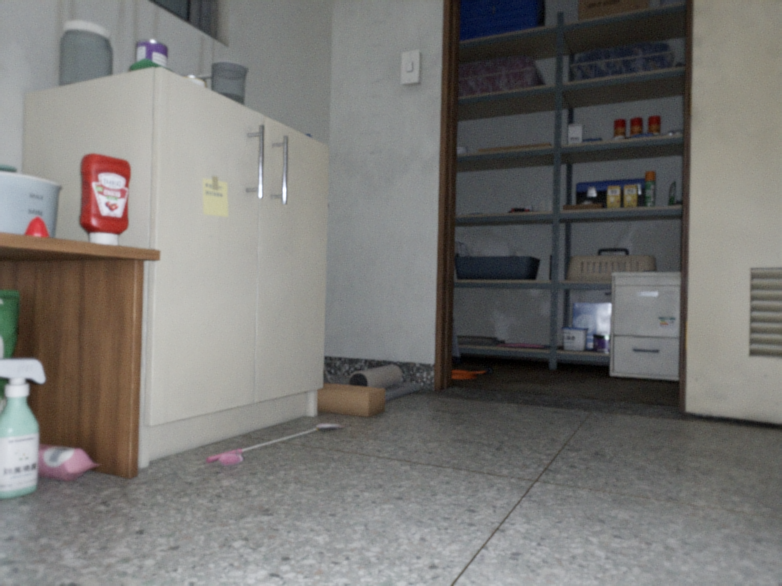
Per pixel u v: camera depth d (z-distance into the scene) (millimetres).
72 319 1145
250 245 1390
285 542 810
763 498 1052
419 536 843
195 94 1223
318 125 2412
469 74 3390
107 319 1103
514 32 3247
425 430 1543
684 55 3239
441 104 2266
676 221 3239
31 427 976
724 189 1780
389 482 1091
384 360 2355
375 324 2377
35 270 1197
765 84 1719
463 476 1141
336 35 2486
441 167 2260
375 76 2401
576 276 3126
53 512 900
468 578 718
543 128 3563
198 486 1041
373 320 2382
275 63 2148
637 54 3006
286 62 2208
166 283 1162
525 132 3610
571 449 1378
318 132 2413
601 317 3203
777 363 1683
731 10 1780
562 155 3287
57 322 1164
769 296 1710
